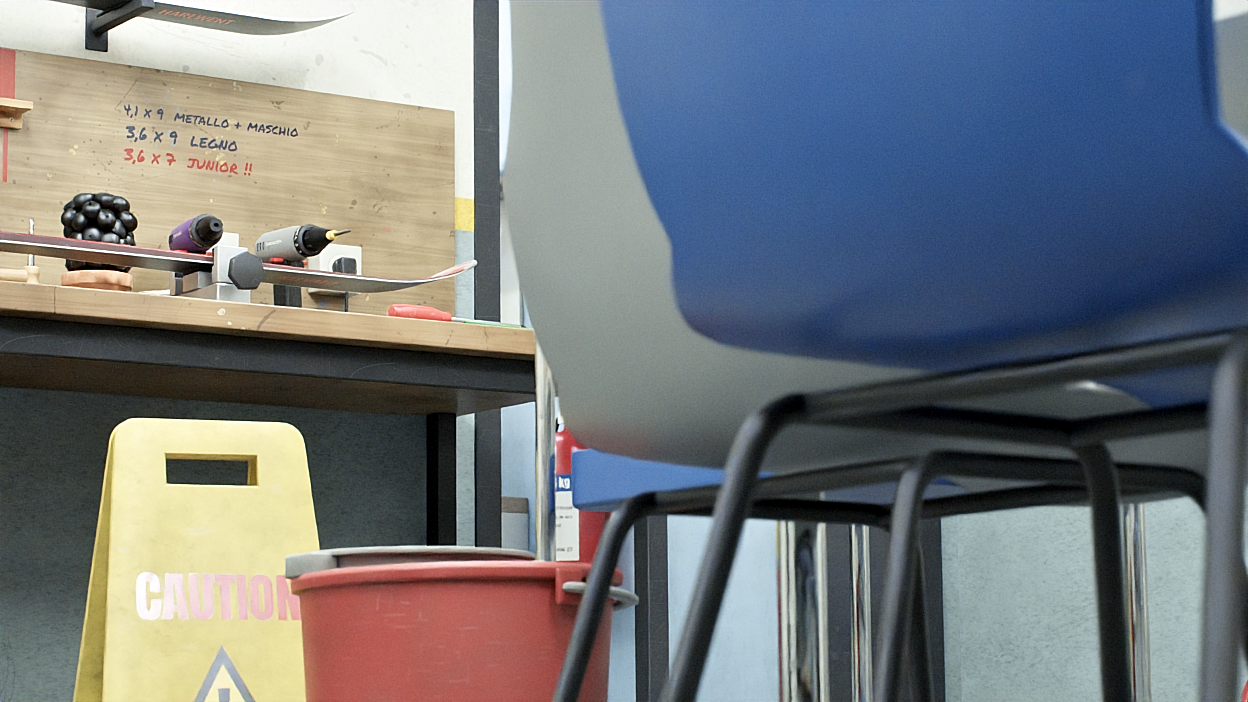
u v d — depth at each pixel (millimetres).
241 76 5092
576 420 2136
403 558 2671
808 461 2018
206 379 4703
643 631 4602
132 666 3034
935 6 1371
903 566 1834
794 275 1490
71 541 4803
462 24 5372
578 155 2037
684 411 1996
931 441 1952
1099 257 1361
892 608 1824
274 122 5098
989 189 1371
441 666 2556
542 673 2559
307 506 3170
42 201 4827
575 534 6802
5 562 4733
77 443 4830
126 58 4968
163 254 4352
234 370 4235
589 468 3011
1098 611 1751
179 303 4131
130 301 4087
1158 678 5433
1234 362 1316
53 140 4852
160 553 3093
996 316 1434
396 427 5187
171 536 3104
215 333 4214
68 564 4795
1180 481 1997
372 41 5255
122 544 3083
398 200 5225
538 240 2103
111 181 4904
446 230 5276
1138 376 1610
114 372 4610
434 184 5273
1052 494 2098
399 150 5239
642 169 1581
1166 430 1661
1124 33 1307
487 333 4424
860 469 1948
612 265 2008
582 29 2018
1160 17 1296
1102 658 1752
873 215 1426
